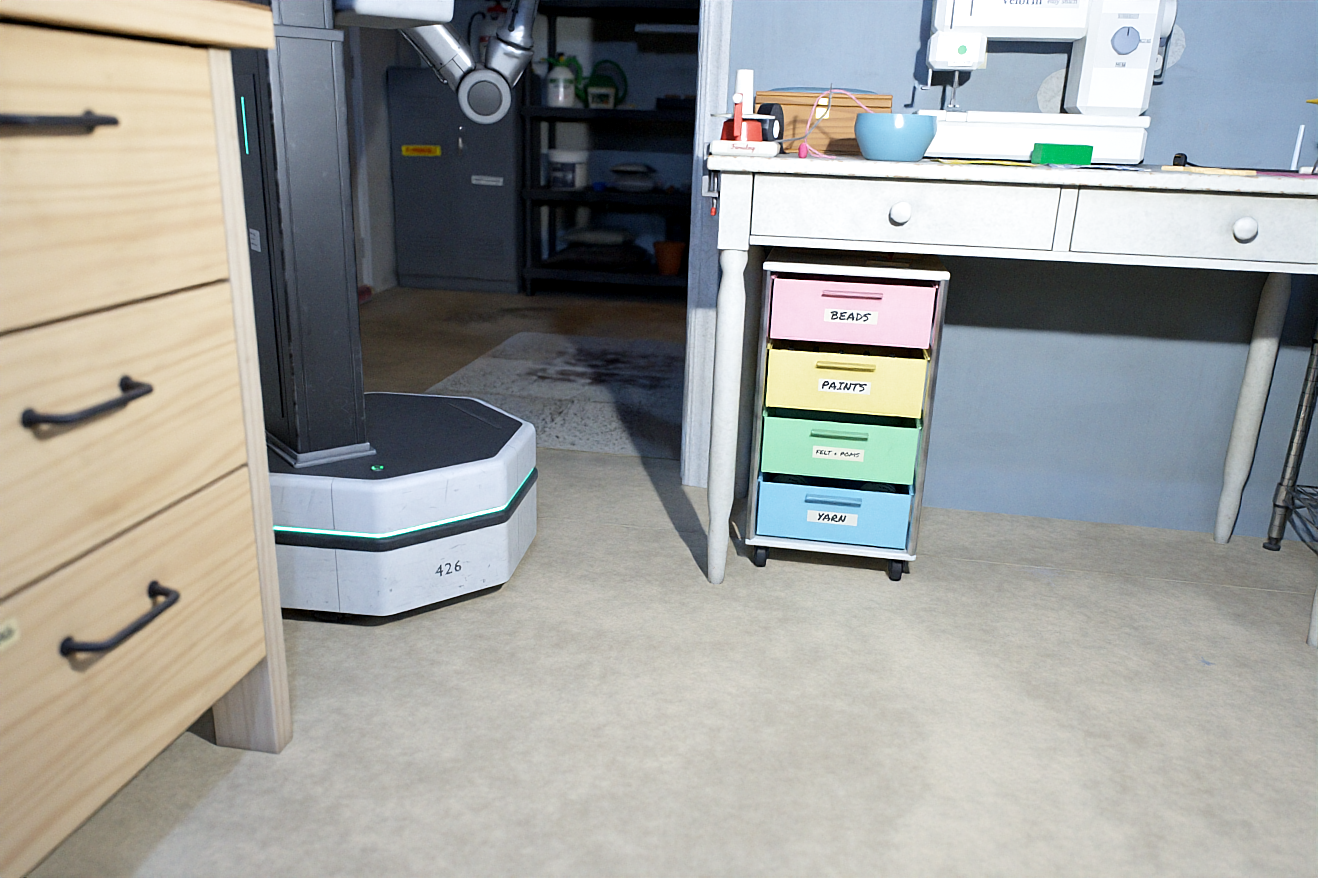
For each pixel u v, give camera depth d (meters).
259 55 1.418
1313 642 1.654
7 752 0.844
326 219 1.510
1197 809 1.246
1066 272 2.027
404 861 1.114
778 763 1.308
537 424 2.709
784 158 1.535
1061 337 2.066
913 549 1.804
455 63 1.872
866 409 1.752
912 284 2.012
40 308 0.838
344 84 1.475
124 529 0.981
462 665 1.516
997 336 2.088
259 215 1.528
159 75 0.958
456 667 1.510
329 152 1.487
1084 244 1.523
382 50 4.484
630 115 4.356
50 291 0.847
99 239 0.899
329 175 1.496
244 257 1.122
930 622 1.699
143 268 0.959
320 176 1.488
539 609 1.697
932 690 1.492
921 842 1.172
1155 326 2.027
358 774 1.258
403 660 1.524
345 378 1.595
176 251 1.005
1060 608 1.765
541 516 2.095
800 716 1.414
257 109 1.462
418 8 1.502
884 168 1.511
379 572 1.557
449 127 4.516
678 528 2.057
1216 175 1.436
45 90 0.824
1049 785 1.283
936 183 1.534
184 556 1.060
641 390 3.088
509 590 1.762
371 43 4.376
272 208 1.482
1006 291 2.058
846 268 1.678
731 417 1.707
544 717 1.391
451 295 4.643
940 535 2.067
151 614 0.956
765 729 1.381
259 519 1.198
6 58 0.783
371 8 1.464
